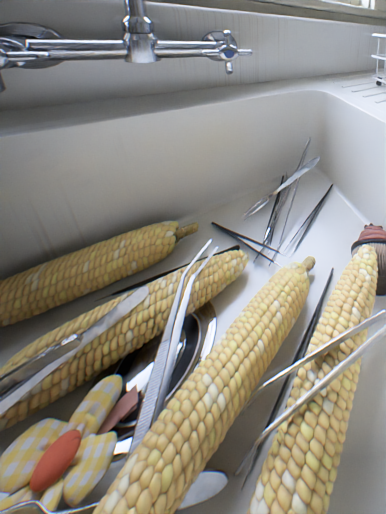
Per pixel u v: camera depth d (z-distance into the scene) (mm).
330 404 141
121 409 157
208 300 218
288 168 424
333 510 134
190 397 137
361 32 604
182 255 266
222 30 370
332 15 589
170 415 130
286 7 494
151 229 254
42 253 227
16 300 189
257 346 168
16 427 150
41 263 227
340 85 467
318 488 120
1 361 177
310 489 119
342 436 137
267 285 213
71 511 117
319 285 248
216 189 337
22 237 216
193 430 128
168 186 293
